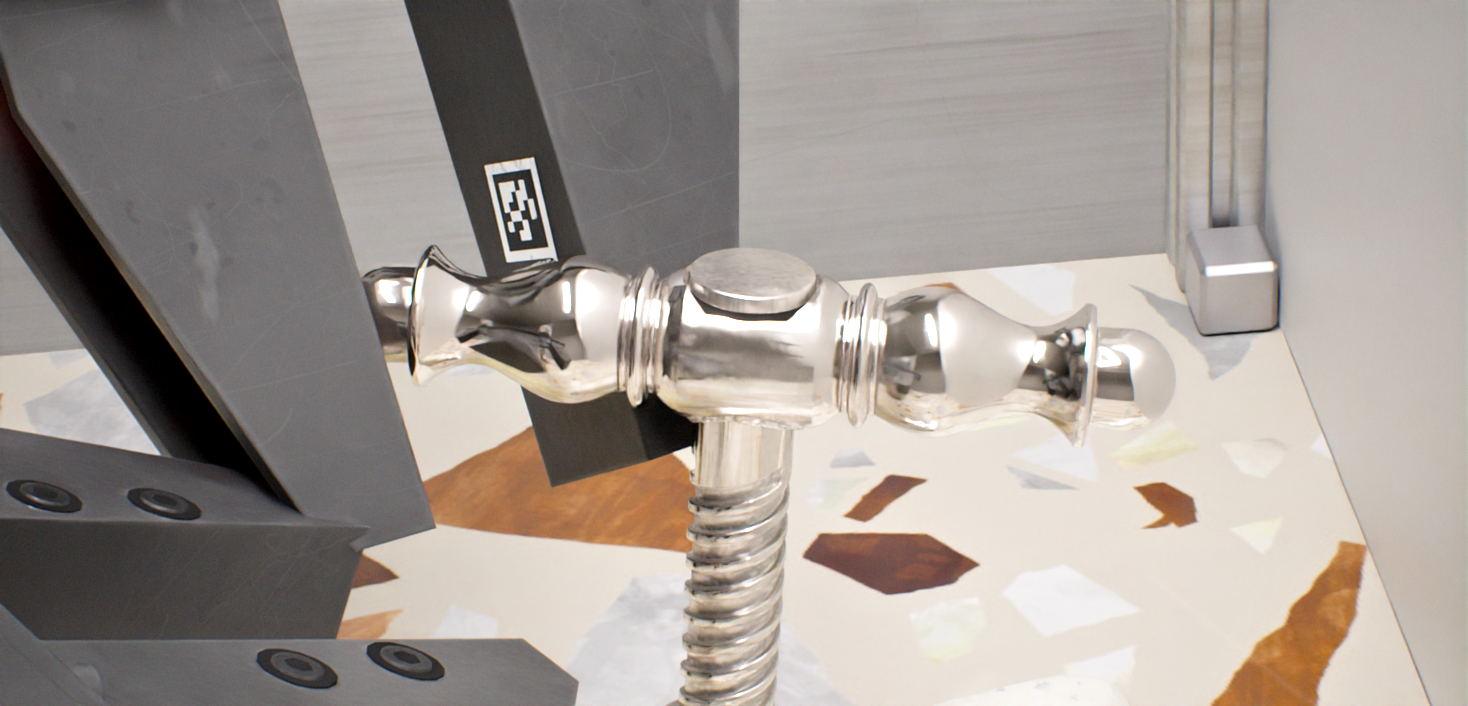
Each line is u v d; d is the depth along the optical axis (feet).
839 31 4.103
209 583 1.169
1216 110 2.430
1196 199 2.451
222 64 1.211
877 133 4.181
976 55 4.133
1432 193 1.928
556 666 1.135
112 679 0.996
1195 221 2.461
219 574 1.171
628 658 2.150
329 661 1.070
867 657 2.134
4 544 1.101
